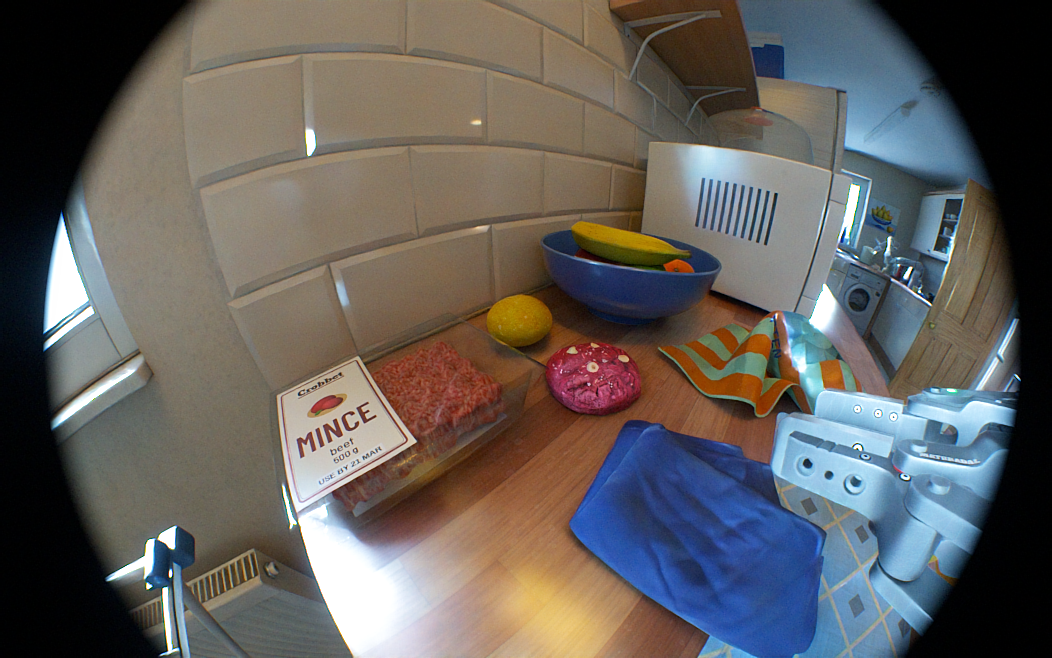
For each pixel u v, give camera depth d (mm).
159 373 107
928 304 856
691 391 236
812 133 660
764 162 278
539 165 341
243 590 134
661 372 262
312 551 107
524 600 103
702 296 278
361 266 236
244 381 182
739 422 197
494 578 113
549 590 108
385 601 94
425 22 148
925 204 900
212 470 160
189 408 136
